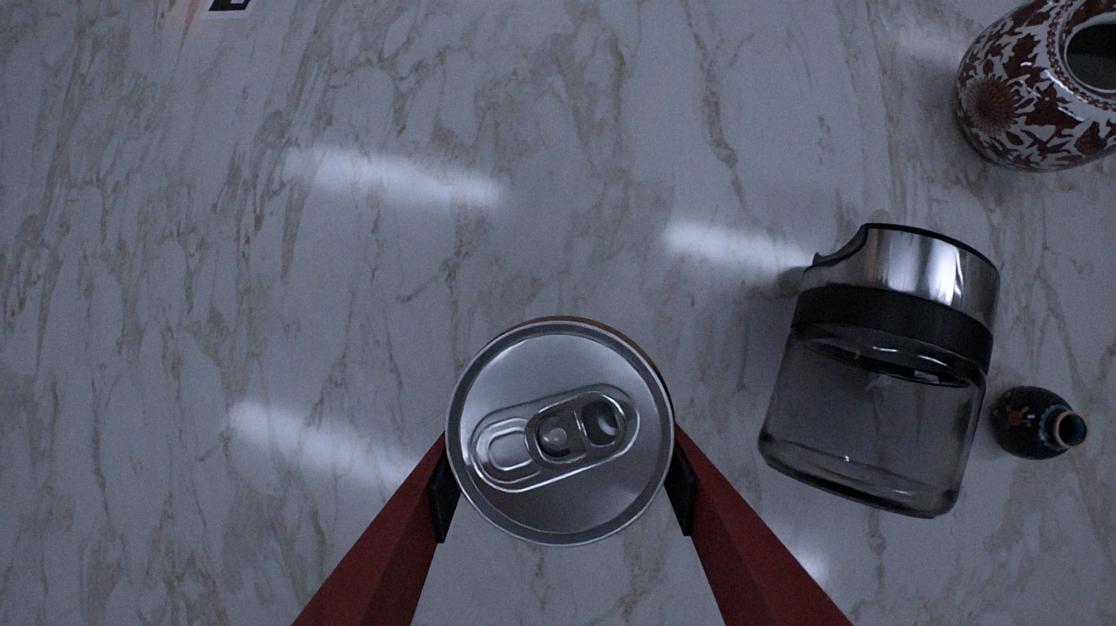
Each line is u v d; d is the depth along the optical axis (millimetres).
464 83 267
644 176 255
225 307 271
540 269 256
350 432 259
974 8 245
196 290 275
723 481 97
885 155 245
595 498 106
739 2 258
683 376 247
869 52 249
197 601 262
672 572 240
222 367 269
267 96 280
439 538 103
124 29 302
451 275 260
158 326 276
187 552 264
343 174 270
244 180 276
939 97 243
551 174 259
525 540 104
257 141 278
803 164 249
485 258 259
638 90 259
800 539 235
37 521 278
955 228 238
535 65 265
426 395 257
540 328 109
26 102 306
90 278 287
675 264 251
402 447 256
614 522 106
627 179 256
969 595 221
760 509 239
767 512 238
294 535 258
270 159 276
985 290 145
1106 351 223
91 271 287
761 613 61
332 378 262
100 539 272
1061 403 190
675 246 251
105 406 278
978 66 194
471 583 248
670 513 243
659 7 261
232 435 266
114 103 297
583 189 257
